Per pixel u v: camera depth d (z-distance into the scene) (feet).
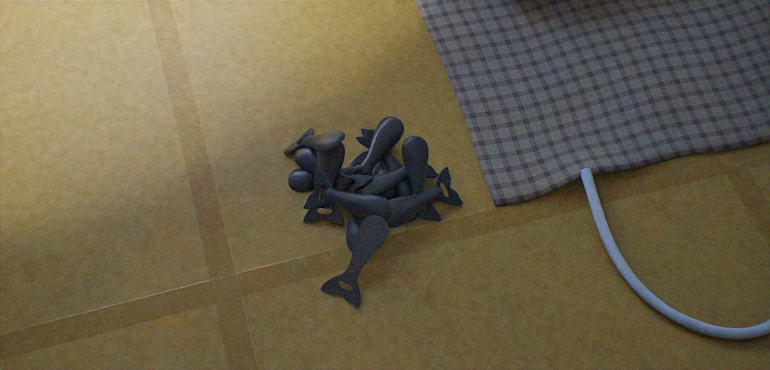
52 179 5.207
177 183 5.217
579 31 5.819
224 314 4.834
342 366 4.712
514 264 5.026
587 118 5.489
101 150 5.310
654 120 5.496
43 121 5.396
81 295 4.869
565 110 5.516
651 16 5.891
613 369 4.751
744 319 4.912
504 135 5.417
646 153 5.370
